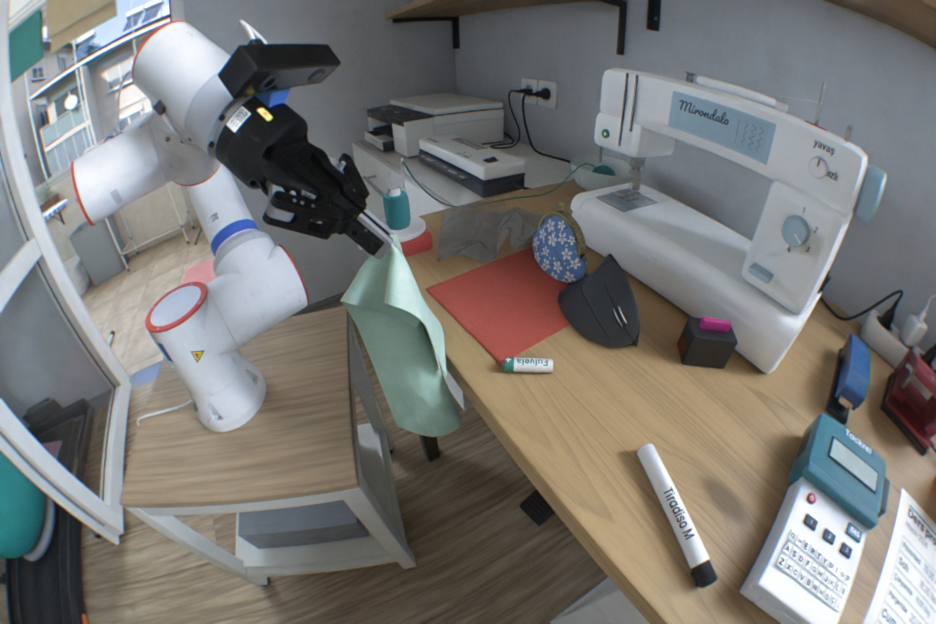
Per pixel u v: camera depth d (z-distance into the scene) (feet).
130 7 3.865
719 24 1.535
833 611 0.401
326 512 2.268
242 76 0.563
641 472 0.912
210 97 0.669
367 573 2.592
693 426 1.012
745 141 0.983
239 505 1.406
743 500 0.797
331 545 2.353
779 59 1.331
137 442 1.487
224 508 1.396
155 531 2.461
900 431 0.812
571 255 1.470
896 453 0.748
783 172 0.904
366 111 4.067
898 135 0.874
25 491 1.369
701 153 2.127
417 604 2.410
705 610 0.588
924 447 0.676
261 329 1.679
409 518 3.026
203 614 1.962
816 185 0.812
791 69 1.298
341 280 5.236
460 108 3.263
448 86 4.421
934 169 0.729
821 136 0.735
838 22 0.867
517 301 1.493
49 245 2.373
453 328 1.379
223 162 0.783
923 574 0.336
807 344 1.258
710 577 0.615
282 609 2.213
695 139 1.165
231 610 2.082
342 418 1.764
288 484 1.457
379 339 1.204
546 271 1.628
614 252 1.649
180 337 1.305
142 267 6.803
